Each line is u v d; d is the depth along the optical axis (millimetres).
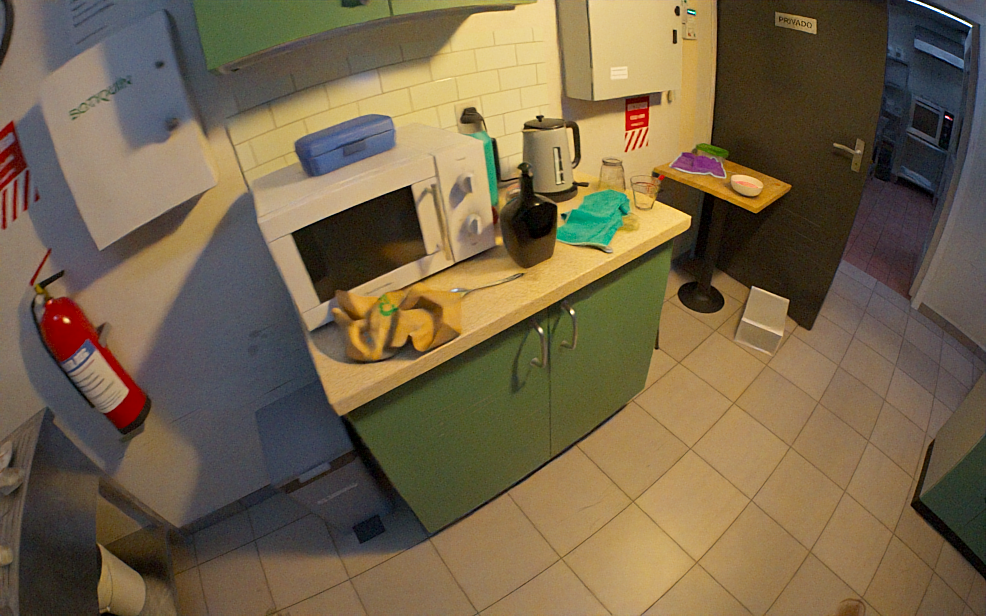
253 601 1052
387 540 1268
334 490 1103
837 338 1665
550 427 1190
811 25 1026
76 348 620
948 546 639
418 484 959
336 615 1040
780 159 1547
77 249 639
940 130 2295
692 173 1622
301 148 696
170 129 576
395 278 817
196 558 1164
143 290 813
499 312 761
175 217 793
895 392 1308
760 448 1326
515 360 913
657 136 1642
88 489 735
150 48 475
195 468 1150
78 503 652
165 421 1007
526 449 1176
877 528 889
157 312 864
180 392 1006
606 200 1044
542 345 870
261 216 624
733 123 1709
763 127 1554
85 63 389
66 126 425
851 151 1128
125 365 852
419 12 642
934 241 1471
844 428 1272
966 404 782
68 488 637
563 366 1045
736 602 905
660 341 1866
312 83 830
